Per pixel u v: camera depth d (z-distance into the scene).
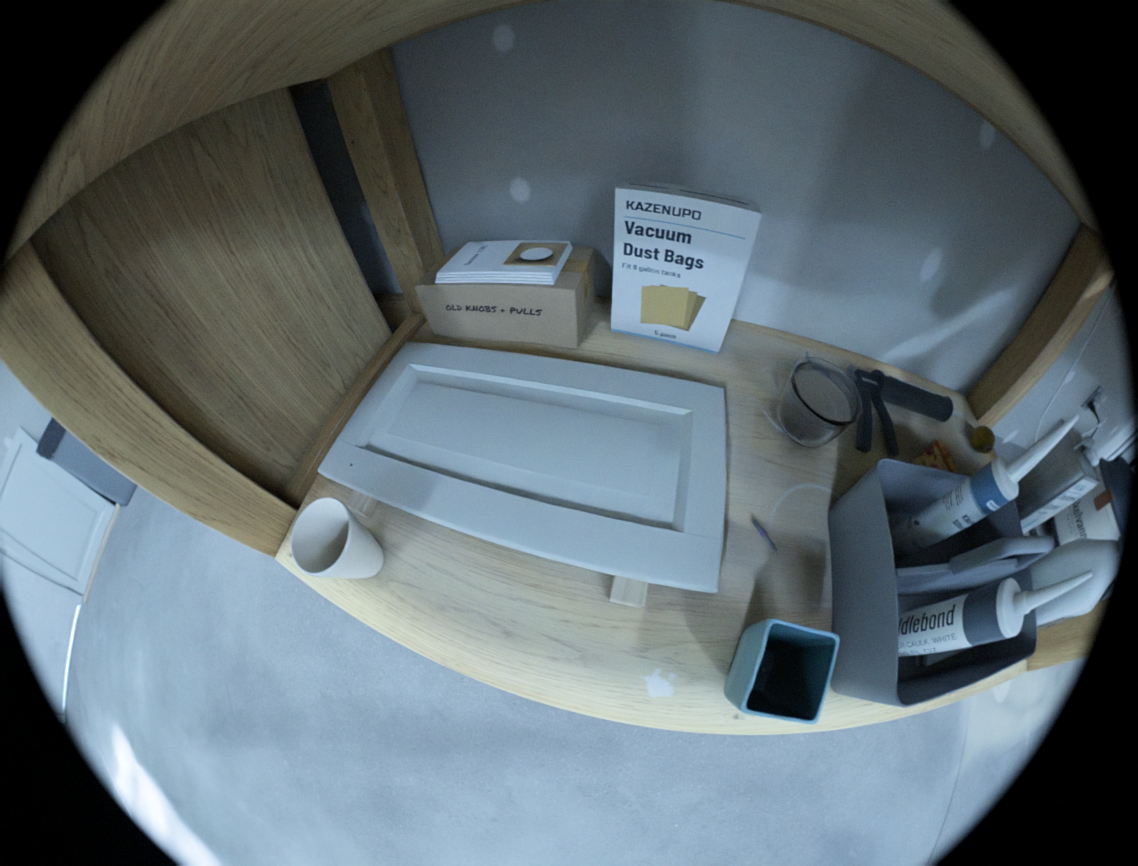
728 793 0.267
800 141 0.287
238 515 0.301
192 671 0.348
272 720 0.335
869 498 0.254
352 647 0.456
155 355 0.204
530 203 0.527
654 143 0.381
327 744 0.331
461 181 0.511
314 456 0.488
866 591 0.219
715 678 0.257
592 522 0.340
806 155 0.300
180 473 0.216
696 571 0.297
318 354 0.488
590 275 0.547
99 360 0.105
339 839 0.198
